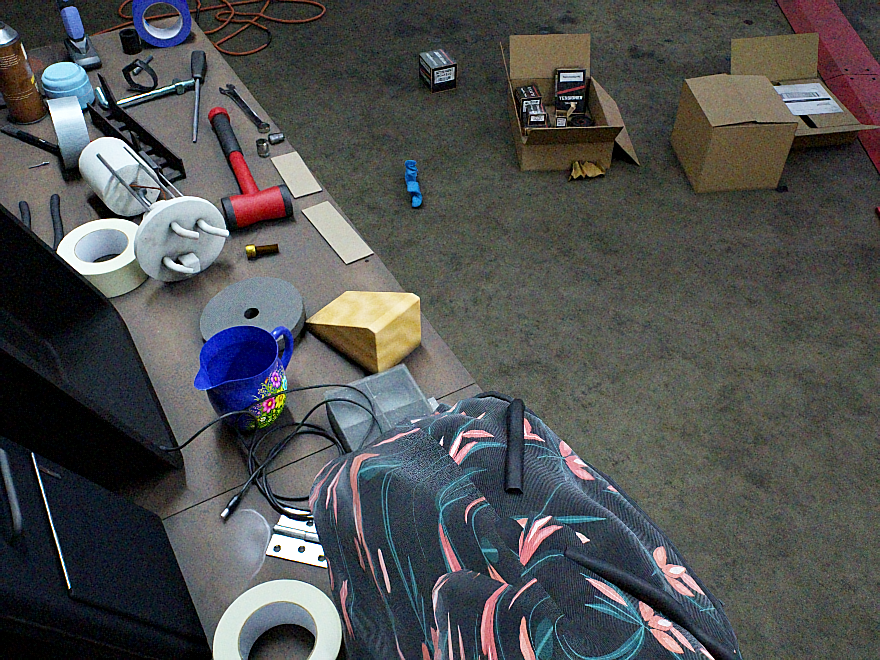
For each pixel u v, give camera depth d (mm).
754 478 2181
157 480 1050
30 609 677
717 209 2964
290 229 1393
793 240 2848
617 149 3219
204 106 1655
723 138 2870
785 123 2859
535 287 2681
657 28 3906
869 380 2416
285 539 989
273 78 3576
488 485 723
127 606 780
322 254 1349
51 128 1599
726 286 2688
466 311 2604
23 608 672
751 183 3021
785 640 1882
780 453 2237
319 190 1461
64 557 742
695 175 3013
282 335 1180
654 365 2452
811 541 2055
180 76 1735
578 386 2395
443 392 1151
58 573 729
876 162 3153
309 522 1010
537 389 2387
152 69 1663
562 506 710
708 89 2991
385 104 3436
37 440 904
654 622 640
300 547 984
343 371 1177
